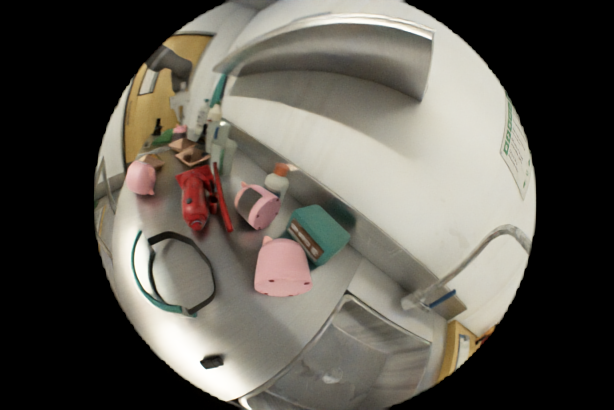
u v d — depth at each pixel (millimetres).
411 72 116
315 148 392
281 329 139
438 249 245
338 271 283
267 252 177
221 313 118
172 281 102
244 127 588
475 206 166
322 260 253
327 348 222
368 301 235
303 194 432
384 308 226
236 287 165
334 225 297
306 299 201
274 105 440
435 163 220
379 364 166
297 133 414
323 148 377
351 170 347
